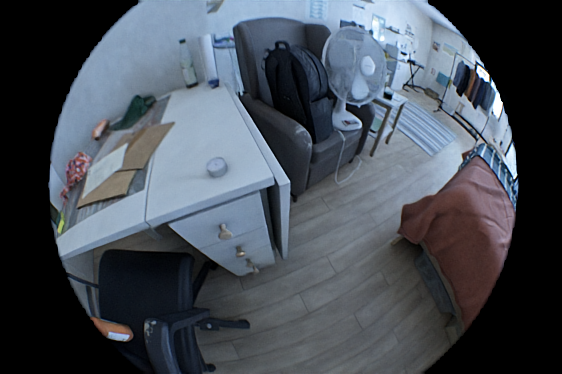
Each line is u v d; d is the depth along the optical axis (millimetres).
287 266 882
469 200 412
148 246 909
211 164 308
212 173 298
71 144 450
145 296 336
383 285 771
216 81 611
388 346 521
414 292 705
